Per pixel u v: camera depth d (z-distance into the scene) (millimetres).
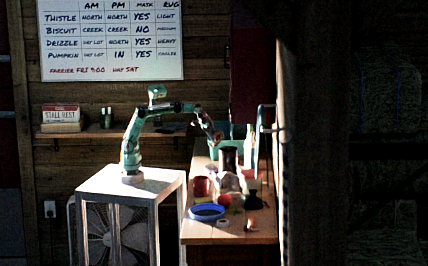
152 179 5524
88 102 6417
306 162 2696
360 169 5436
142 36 6264
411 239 4657
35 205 6610
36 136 6249
